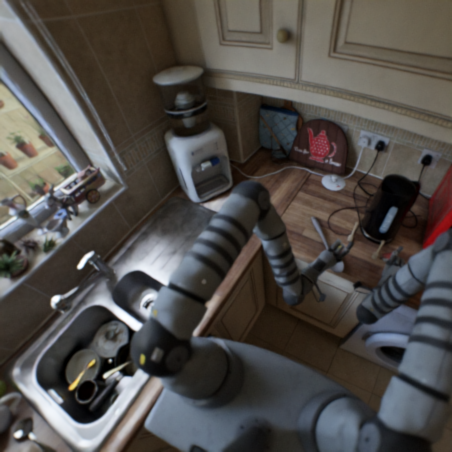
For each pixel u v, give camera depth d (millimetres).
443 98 550
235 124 1137
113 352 884
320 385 571
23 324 745
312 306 1359
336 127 1117
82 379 826
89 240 879
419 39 491
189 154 914
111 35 652
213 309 845
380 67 569
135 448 722
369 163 1214
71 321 818
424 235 993
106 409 779
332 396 512
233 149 1276
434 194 1062
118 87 734
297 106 1161
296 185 1205
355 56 580
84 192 839
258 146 1403
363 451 341
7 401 660
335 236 1018
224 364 534
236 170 1284
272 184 1211
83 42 603
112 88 719
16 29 533
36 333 784
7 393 673
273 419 529
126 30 680
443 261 418
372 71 585
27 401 658
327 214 1090
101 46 642
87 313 867
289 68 683
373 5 485
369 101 653
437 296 392
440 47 484
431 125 614
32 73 640
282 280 748
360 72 602
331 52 599
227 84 825
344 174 1255
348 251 804
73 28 577
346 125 1113
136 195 1012
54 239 791
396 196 789
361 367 1544
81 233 836
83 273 905
